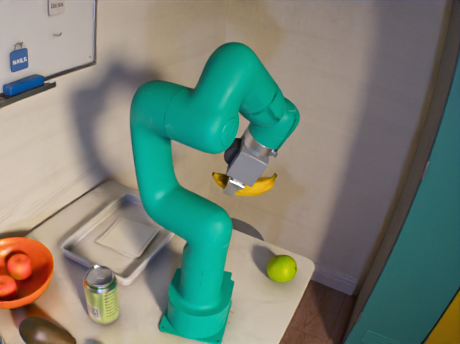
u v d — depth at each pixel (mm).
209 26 1493
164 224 685
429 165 1006
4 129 836
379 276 1264
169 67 1356
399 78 1330
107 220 1055
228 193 862
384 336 1340
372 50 1341
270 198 1899
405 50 1268
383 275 1241
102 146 1189
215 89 505
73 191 1138
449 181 987
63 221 1039
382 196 1580
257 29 1555
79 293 831
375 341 1374
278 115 636
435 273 1124
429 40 1196
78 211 1083
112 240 980
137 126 584
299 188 1790
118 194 1170
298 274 935
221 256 673
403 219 1149
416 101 1330
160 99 541
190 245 666
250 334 774
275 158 1789
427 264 1130
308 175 1736
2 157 858
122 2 1021
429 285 1153
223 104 505
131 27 1099
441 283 1124
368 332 1375
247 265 953
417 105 1334
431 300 1169
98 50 1018
